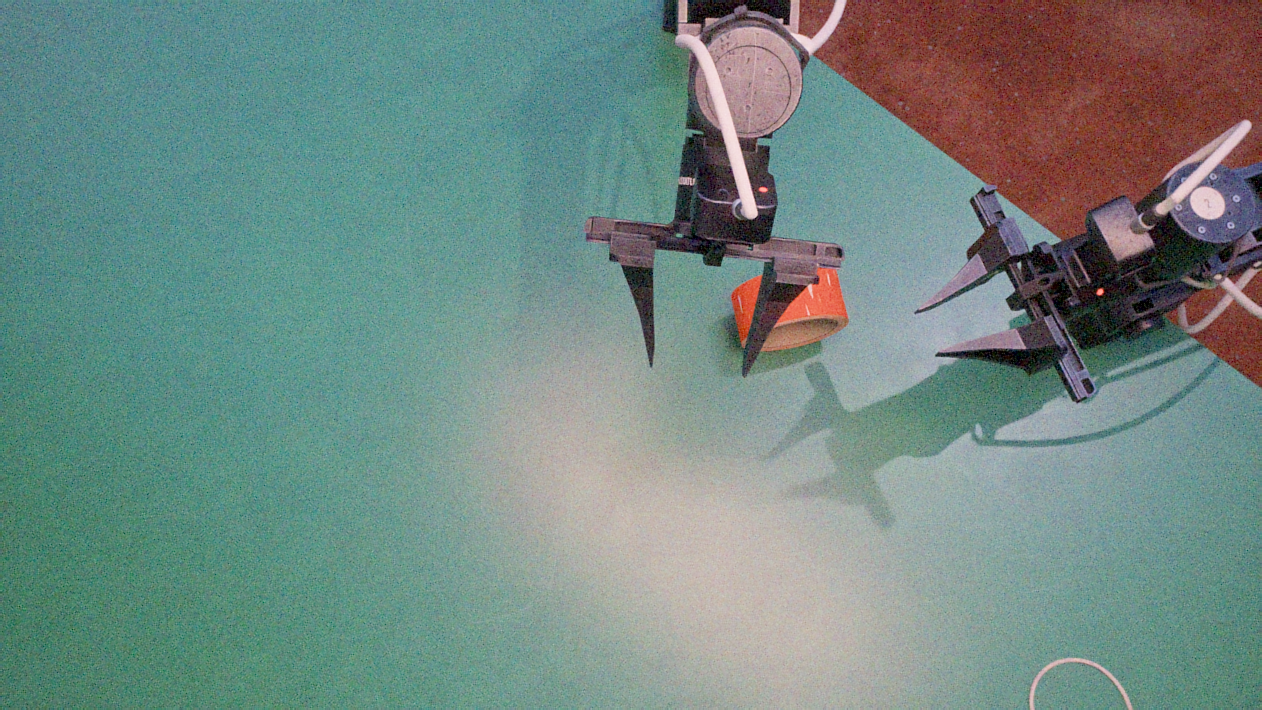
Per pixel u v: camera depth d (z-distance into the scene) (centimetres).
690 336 105.0
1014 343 76.5
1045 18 203.8
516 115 111.1
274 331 105.1
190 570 99.2
